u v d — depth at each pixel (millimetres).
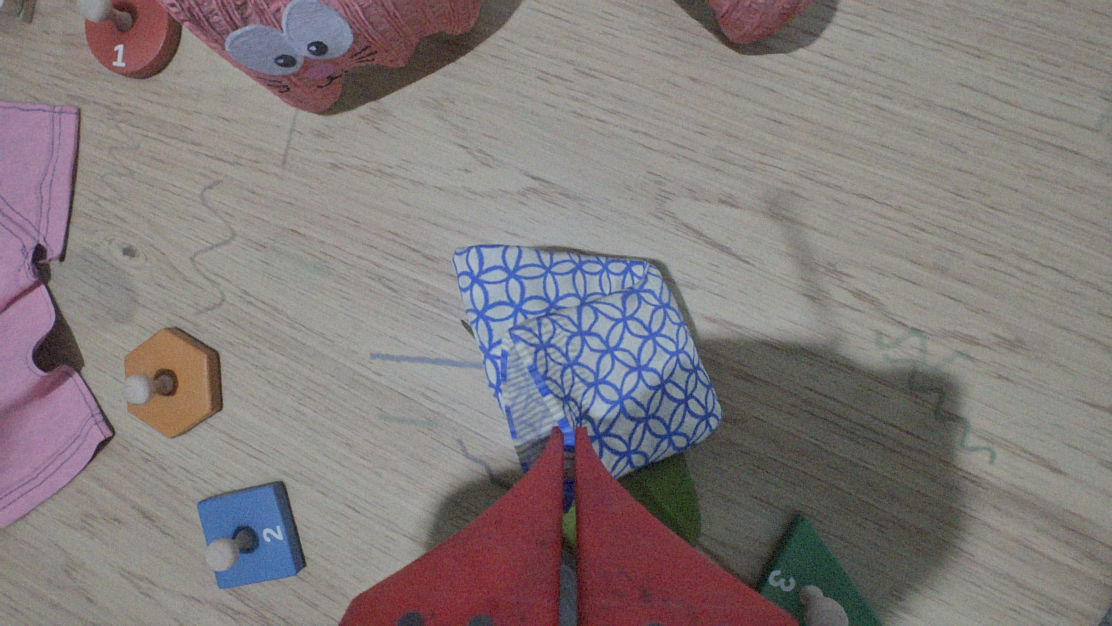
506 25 223
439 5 186
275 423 253
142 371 255
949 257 197
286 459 253
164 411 254
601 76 217
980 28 192
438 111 230
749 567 216
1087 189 188
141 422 267
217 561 230
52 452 274
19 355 250
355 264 241
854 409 206
